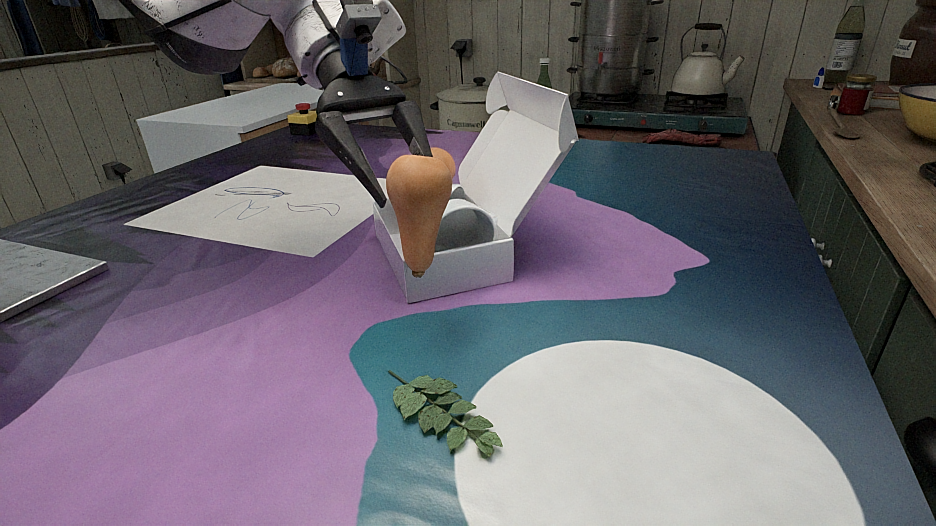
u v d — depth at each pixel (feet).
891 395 2.576
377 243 2.678
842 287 3.521
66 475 1.429
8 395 1.729
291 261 2.529
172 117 5.710
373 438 1.512
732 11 6.398
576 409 1.589
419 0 7.848
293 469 1.422
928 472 2.050
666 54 6.886
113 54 7.811
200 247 2.704
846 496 1.294
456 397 1.617
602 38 6.114
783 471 1.366
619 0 5.878
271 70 8.672
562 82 7.569
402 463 1.428
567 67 7.448
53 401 1.696
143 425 1.587
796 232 2.636
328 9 1.822
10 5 10.132
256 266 2.494
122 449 1.505
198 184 3.616
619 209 2.976
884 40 5.962
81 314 2.162
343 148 1.701
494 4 7.452
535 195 2.138
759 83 6.625
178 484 1.390
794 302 2.071
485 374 1.746
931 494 2.100
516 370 1.759
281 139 4.663
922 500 1.278
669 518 1.257
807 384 1.653
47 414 1.643
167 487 1.383
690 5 6.539
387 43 1.966
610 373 1.730
